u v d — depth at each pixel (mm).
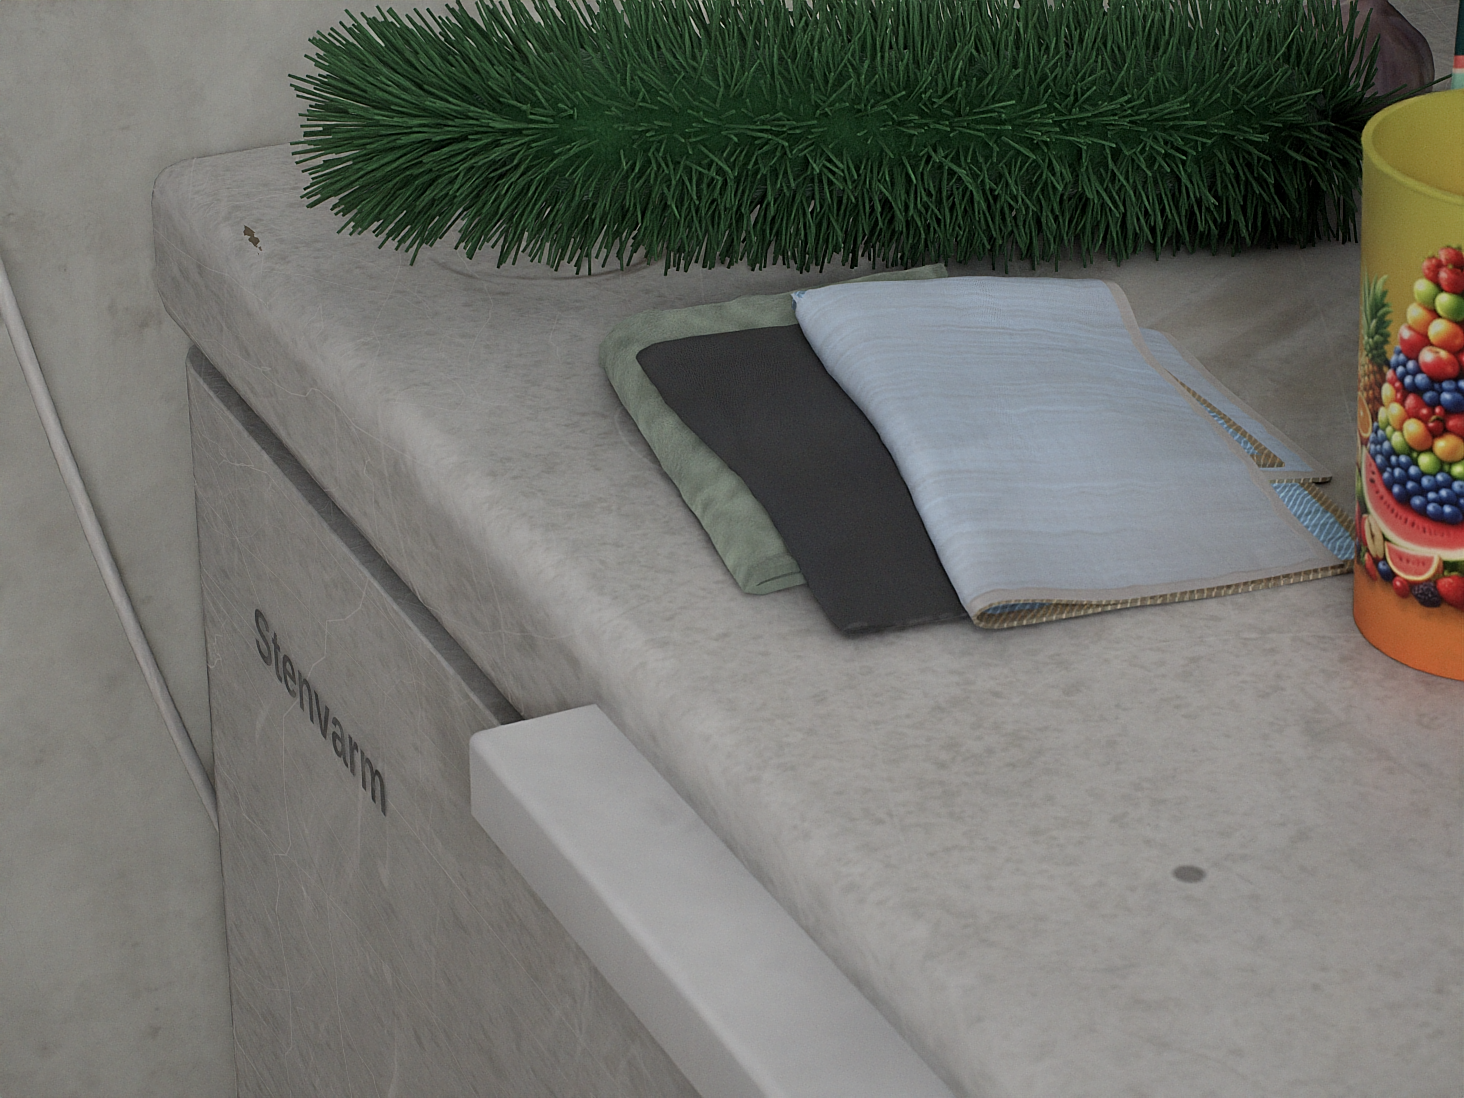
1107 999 776
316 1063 1241
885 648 910
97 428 1297
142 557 1326
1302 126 1119
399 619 1064
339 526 1109
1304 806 845
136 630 1300
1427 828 836
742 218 1077
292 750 1191
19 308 1264
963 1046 773
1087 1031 765
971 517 931
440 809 1065
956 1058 775
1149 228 1136
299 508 1130
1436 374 860
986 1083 765
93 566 1319
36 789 1347
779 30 1061
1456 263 843
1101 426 973
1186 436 983
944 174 1081
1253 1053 759
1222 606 929
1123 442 970
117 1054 1413
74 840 1364
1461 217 837
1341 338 1075
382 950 1145
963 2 1085
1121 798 847
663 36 1053
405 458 1022
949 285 1020
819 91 1070
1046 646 911
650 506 978
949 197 1106
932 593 925
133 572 1327
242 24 1256
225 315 1146
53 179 1250
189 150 1267
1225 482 971
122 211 1266
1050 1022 768
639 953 833
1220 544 949
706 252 1078
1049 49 1098
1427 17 1321
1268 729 875
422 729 1065
